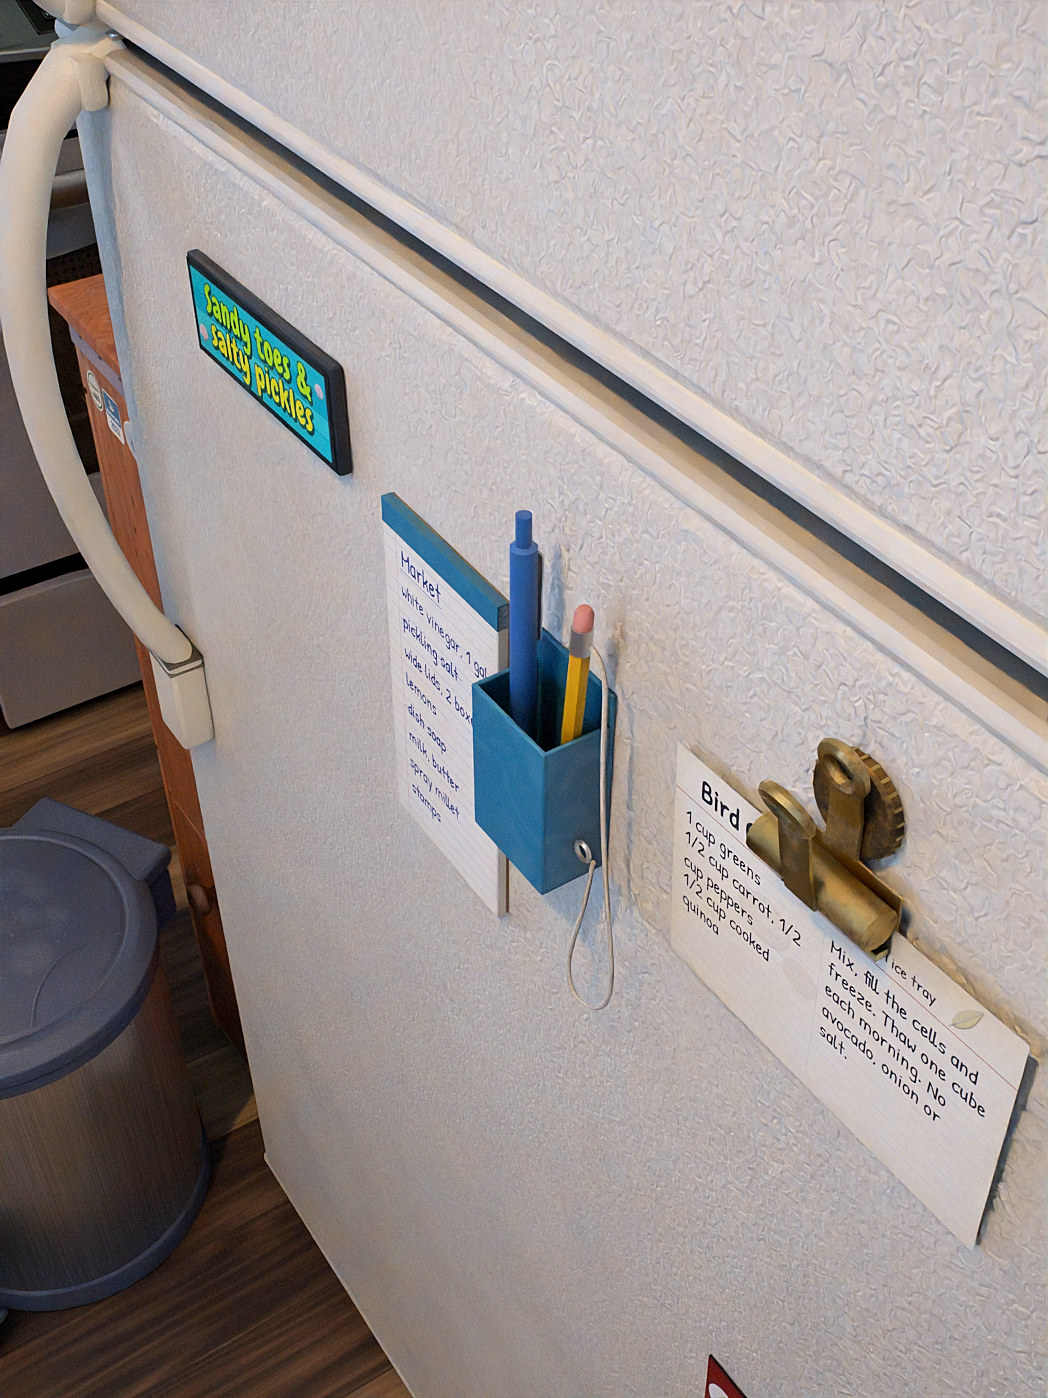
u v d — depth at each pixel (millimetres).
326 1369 1421
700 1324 691
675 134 404
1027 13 299
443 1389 1184
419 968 846
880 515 394
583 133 438
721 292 412
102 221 841
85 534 892
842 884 440
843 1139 522
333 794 863
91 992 1277
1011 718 379
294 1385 1409
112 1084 1315
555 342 520
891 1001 457
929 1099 460
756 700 470
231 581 879
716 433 437
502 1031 770
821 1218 556
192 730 1019
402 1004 898
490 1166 870
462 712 649
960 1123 450
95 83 748
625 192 432
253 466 777
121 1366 1420
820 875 444
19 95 1584
